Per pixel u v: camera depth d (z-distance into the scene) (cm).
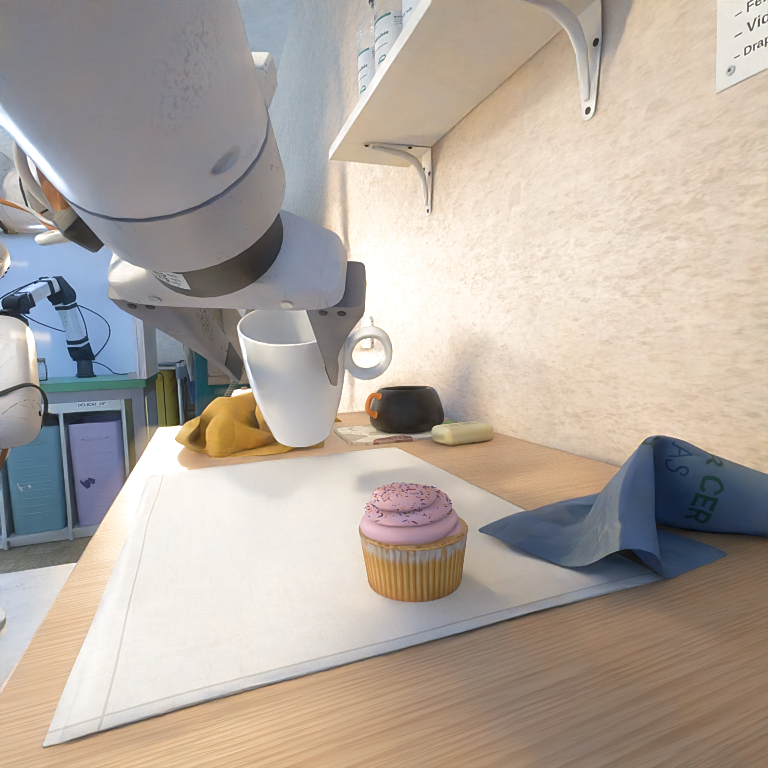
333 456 60.2
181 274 19.1
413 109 76.4
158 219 15.3
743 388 40.9
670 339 47.1
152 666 21.2
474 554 31.4
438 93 71.8
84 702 19.2
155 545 34.4
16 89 11.1
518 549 31.9
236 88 13.8
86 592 28.5
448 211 87.2
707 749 16.3
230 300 22.7
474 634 23.1
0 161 64.6
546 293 63.7
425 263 97.3
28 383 59.5
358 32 127.2
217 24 12.2
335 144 90.9
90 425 269.6
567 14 52.2
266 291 21.9
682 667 20.4
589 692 19.1
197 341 29.3
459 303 85.4
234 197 15.9
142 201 14.5
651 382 49.4
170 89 12.1
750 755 16.0
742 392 41.0
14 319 65.8
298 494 45.4
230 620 24.6
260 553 32.6
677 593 26.2
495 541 33.3
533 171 64.7
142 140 12.7
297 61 200.1
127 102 11.7
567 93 58.1
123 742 17.4
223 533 36.4
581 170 56.7
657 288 48.1
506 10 54.2
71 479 272.4
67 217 18.2
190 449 64.9
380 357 125.6
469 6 53.3
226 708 18.9
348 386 155.8
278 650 22.0
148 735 17.7
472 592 26.5
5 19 9.7
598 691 19.1
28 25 9.8
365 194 129.4
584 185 56.4
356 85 131.2
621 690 19.2
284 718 18.3
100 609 26.4
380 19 79.4
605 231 53.8
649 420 49.9
